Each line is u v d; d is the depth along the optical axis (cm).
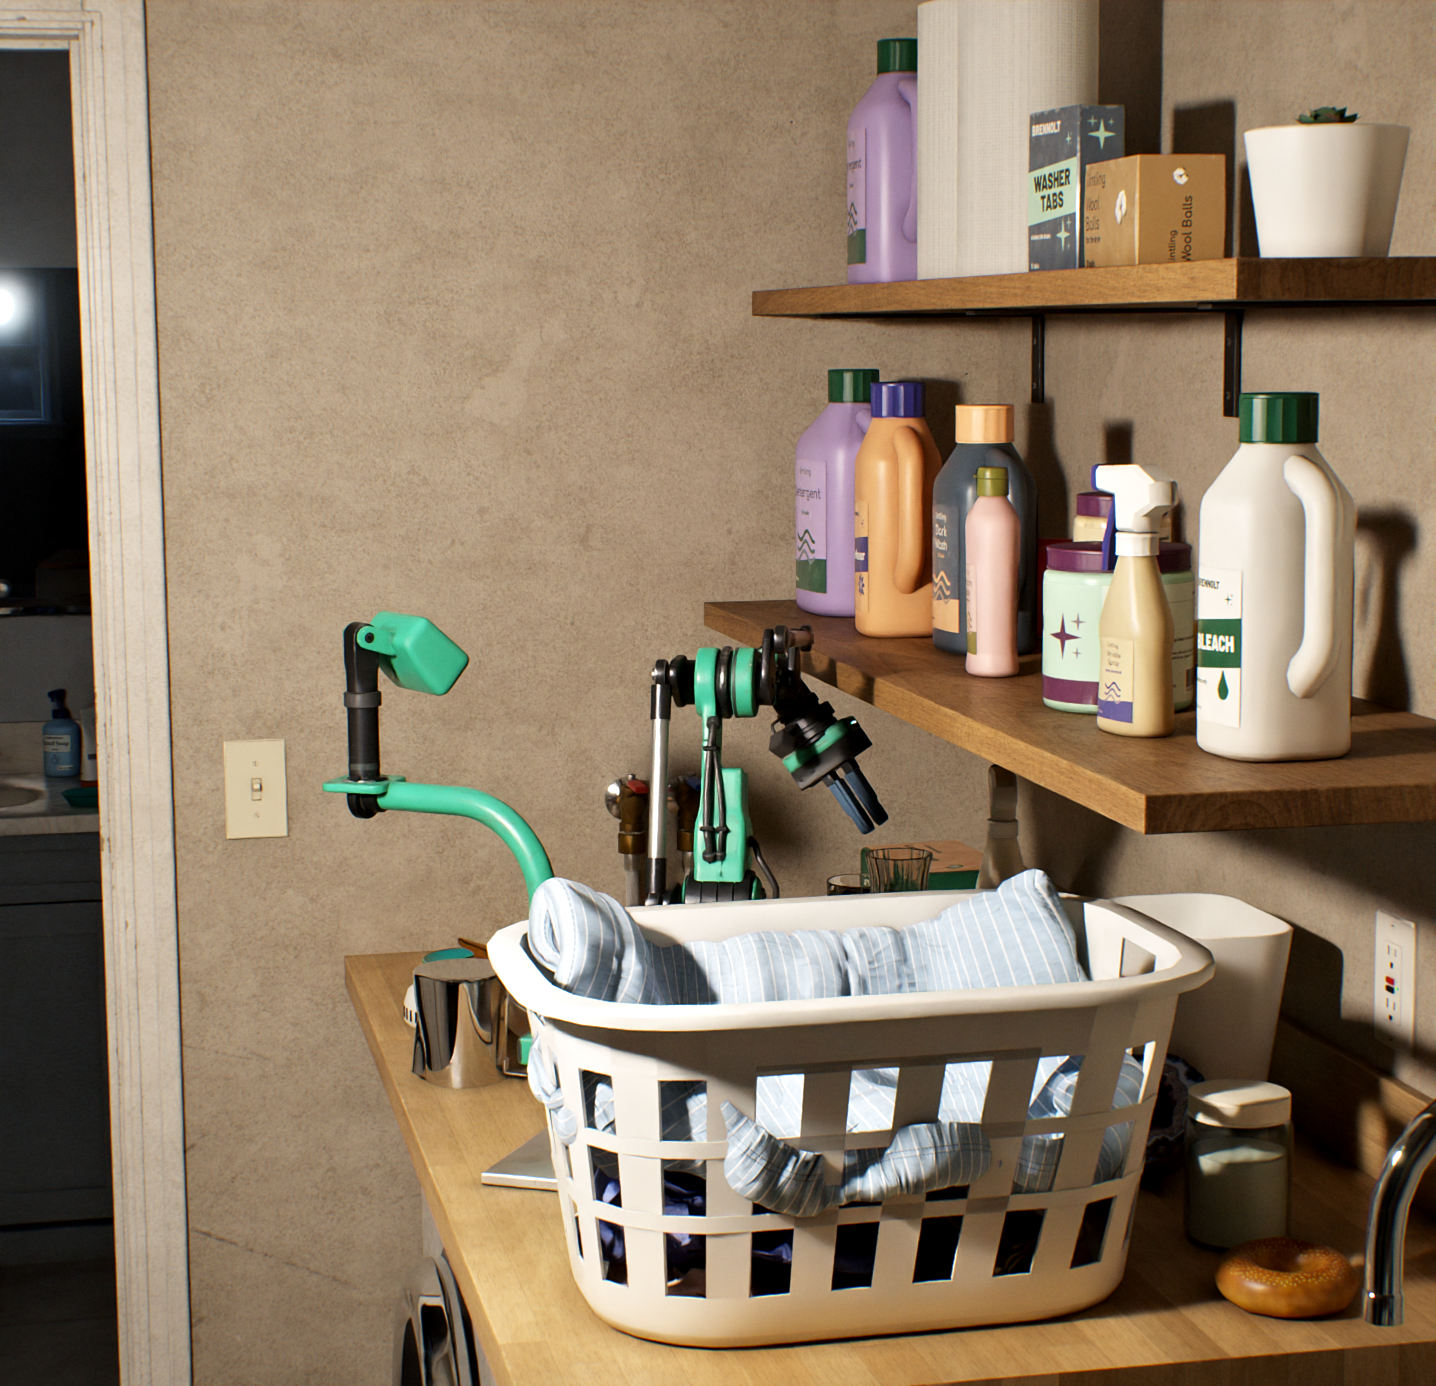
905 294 268.1
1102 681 223.6
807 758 278.0
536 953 215.0
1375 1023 242.1
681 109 327.1
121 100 313.1
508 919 334.9
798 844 341.2
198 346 319.2
